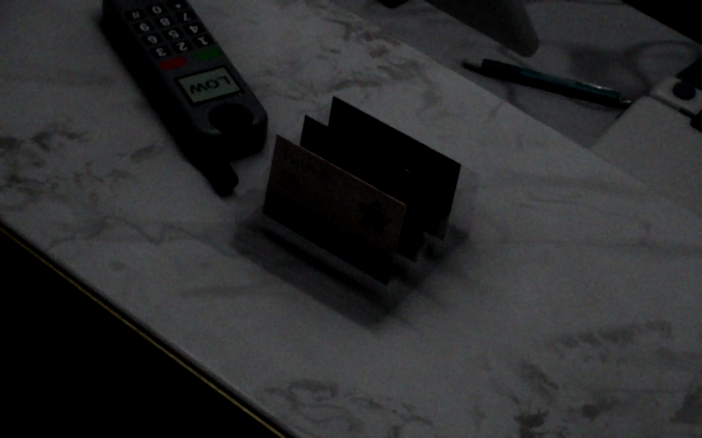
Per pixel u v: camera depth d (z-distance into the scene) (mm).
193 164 1022
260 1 1139
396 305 954
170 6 1088
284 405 898
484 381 920
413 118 1067
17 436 1211
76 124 1039
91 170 1011
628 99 1403
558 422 904
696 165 1171
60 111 1046
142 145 1030
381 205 931
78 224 979
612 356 940
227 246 976
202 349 920
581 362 935
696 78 1413
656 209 1026
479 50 1445
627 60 1452
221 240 979
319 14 1134
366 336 936
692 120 1198
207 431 1035
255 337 929
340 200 947
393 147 971
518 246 995
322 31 1121
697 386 929
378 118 1064
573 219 1014
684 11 3035
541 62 1440
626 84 1429
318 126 965
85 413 1127
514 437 894
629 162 1167
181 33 1069
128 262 961
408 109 1073
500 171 1039
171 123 1046
